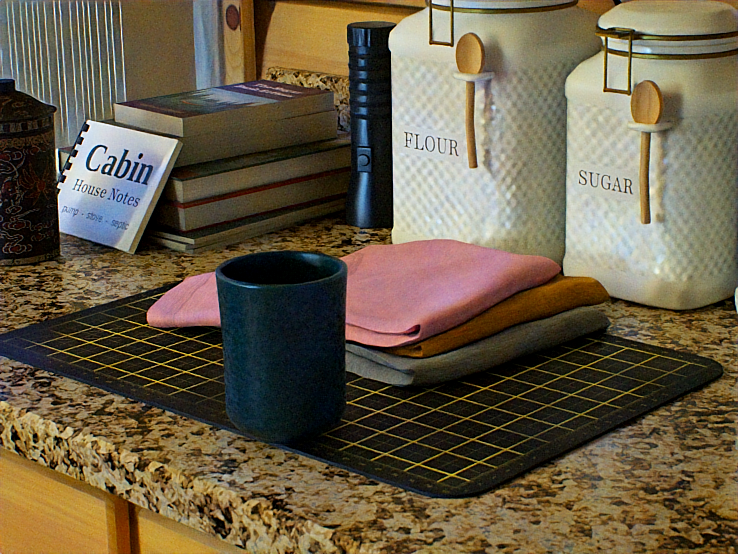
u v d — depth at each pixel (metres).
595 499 0.973
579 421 1.083
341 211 1.620
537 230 1.391
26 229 1.453
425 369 1.134
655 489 0.985
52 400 1.144
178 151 1.501
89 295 1.374
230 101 1.600
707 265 1.300
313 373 1.030
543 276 1.280
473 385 1.150
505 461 1.022
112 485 1.067
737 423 1.081
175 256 1.481
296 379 1.027
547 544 0.918
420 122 1.411
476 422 1.084
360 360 1.179
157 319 1.273
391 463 1.023
